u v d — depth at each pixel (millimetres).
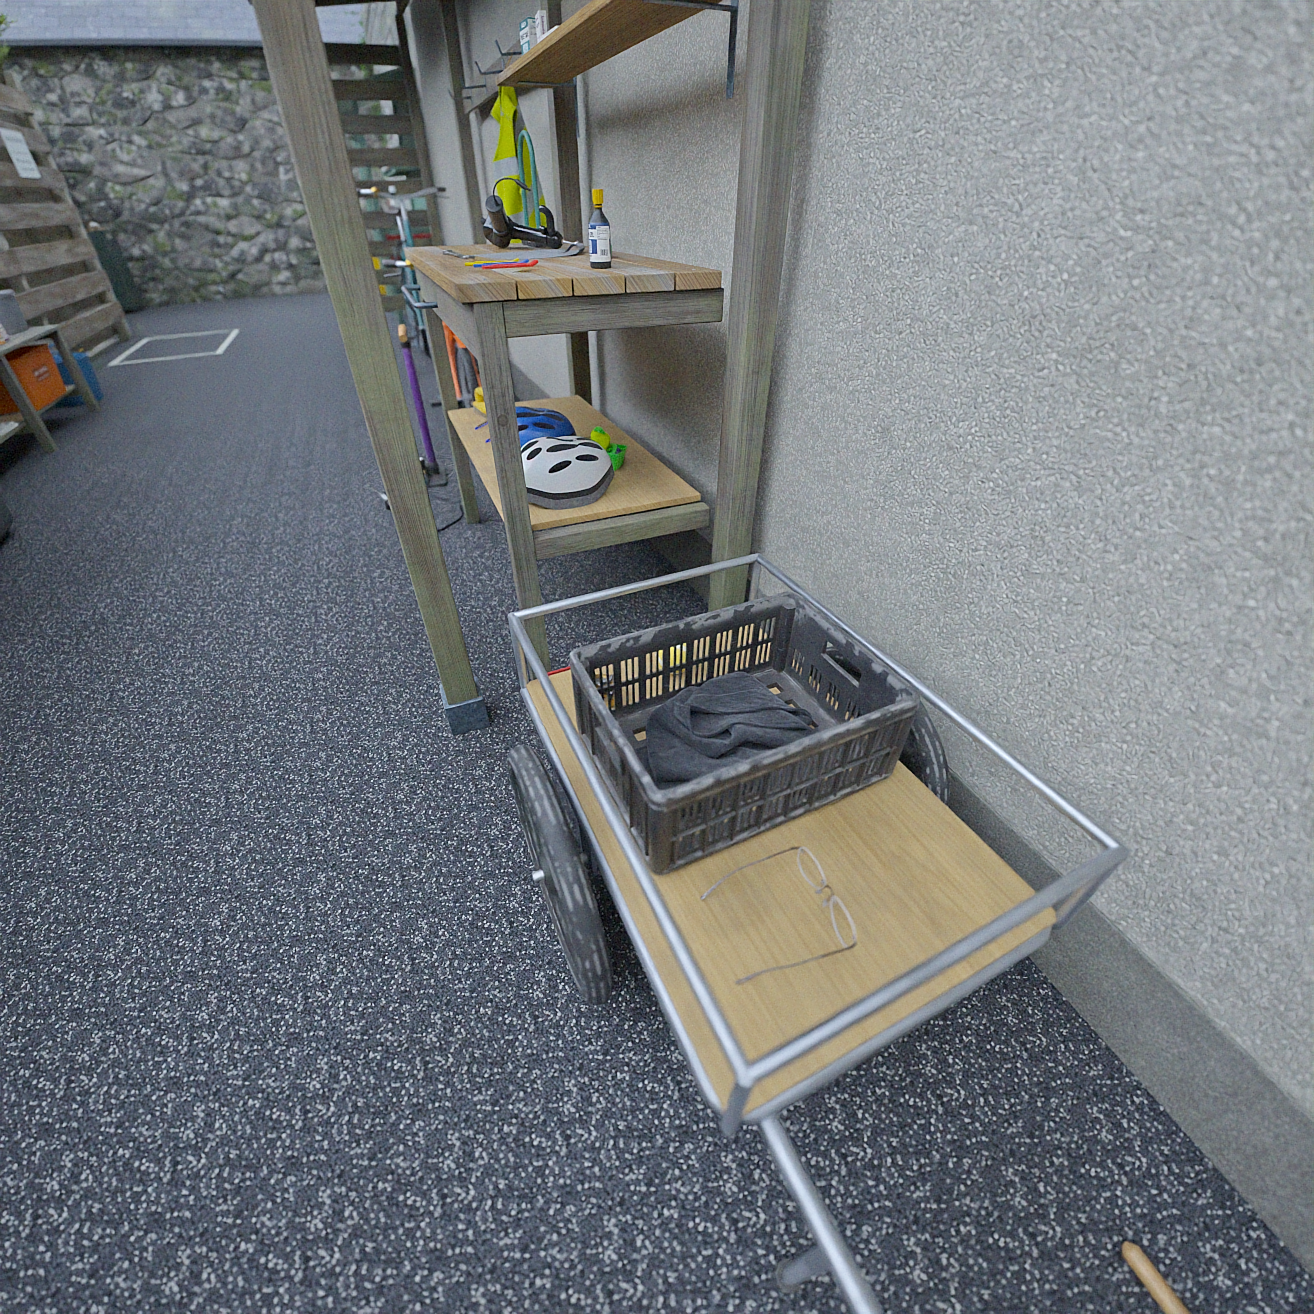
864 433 1045
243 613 1801
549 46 1195
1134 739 738
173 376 4321
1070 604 774
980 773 992
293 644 1675
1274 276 509
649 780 664
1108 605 728
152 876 1097
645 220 1589
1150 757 724
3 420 2885
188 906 1051
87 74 6211
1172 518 638
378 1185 749
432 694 1508
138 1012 908
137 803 1232
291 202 7593
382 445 976
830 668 931
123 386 4117
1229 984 694
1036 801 900
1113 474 684
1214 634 628
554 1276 683
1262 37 468
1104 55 576
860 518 1111
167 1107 810
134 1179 744
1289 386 520
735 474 1287
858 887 744
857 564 1153
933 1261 690
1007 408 786
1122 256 615
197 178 7089
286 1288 669
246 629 1734
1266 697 597
